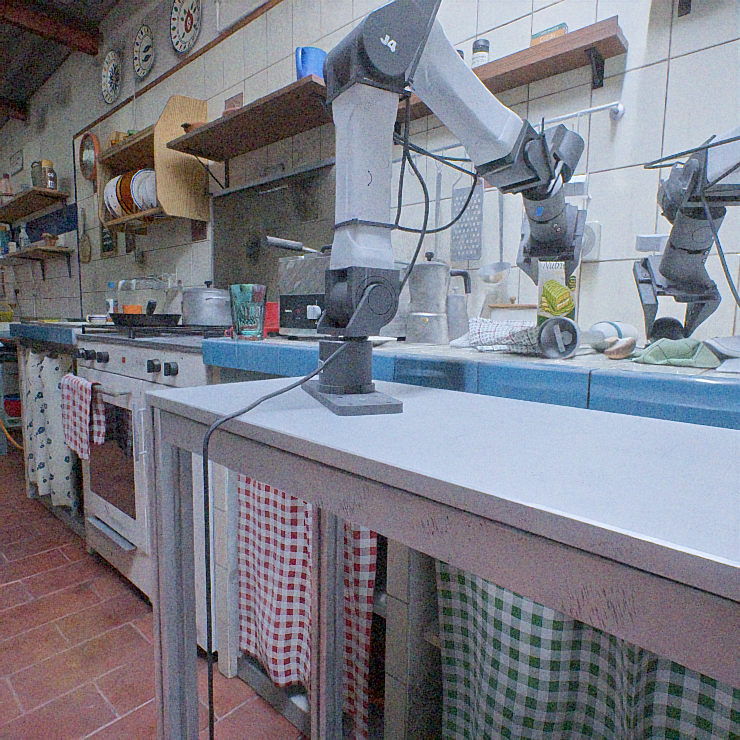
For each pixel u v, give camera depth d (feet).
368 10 4.996
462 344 3.077
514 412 1.644
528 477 0.968
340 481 1.178
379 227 1.782
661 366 2.126
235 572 4.081
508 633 2.330
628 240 3.555
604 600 0.762
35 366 7.165
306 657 3.565
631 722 1.927
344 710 3.417
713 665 0.666
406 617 2.742
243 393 1.951
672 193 2.182
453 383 2.328
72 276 11.348
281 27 5.900
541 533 0.821
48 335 6.462
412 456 1.101
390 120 1.754
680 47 3.264
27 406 7.832
